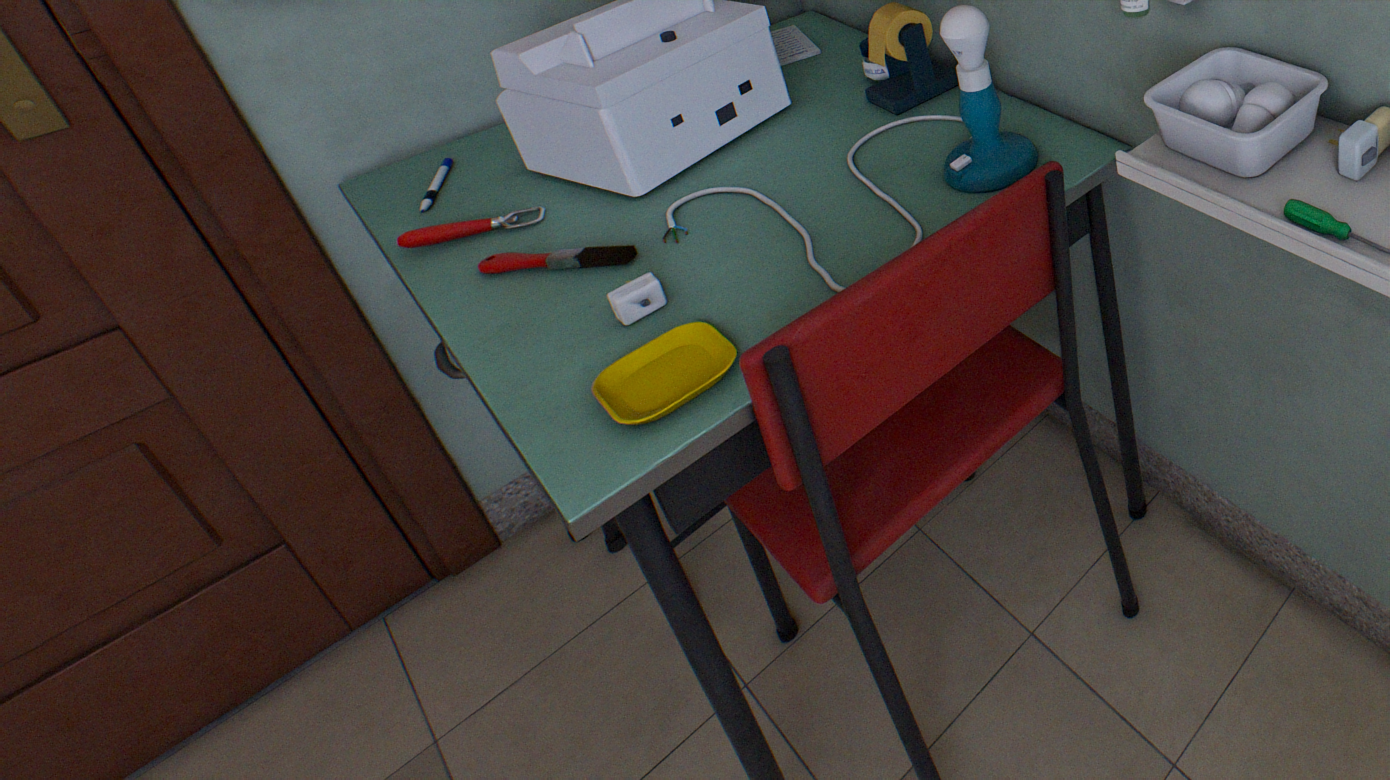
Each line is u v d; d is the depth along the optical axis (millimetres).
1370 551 1264
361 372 1321
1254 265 1187
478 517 1488
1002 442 1170
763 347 817
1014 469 1633
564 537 1539
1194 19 1083
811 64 1505
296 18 1195
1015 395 1218
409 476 1397
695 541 1525
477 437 1474
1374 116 917
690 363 892
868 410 945
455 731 1271
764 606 1419
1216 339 1305
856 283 891
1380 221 833
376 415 1347
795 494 1090
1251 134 863
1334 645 1337
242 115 1174
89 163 1079
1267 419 1301
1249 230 848
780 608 1339
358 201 1179
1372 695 1274
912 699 1289
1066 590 1427
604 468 789
